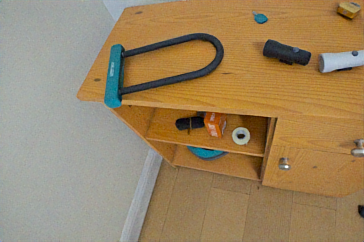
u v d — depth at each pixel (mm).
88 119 704
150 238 1046
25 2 458
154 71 497
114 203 882
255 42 452
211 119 653
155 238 1039
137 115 761
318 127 396
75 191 678
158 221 1075
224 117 698
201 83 442
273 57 408
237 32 480
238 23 493
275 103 375
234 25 494
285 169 569
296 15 457
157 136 812
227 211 1007
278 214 938
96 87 528
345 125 364
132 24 613
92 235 768
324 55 351
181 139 777
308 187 799
